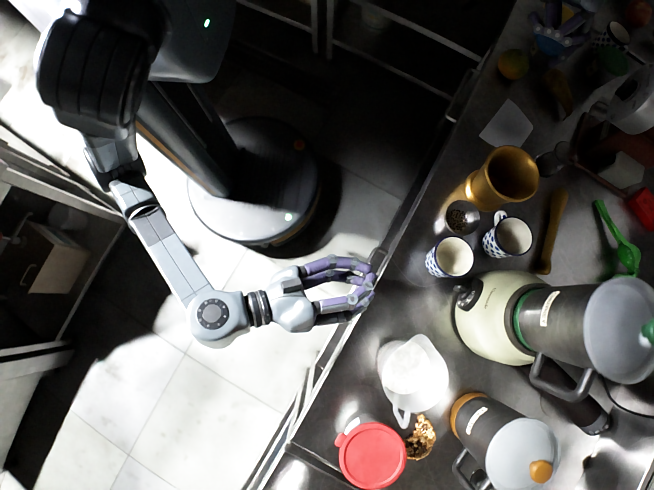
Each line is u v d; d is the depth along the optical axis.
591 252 0.699
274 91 1.702
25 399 1.196
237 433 1.377
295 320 0.482
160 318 1.466
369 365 0.646
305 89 1.723
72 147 1.624
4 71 1.726
